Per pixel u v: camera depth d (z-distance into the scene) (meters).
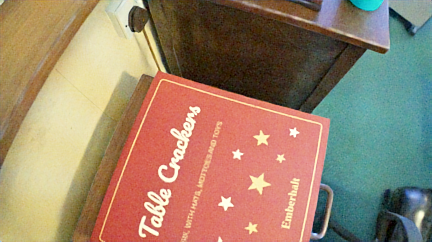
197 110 0.458
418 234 0.531
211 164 0.417
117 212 0.350
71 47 0.367
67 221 0.426
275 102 0.830
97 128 0.506
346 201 1.152
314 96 0.720
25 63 0.255
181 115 0.448
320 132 0.474
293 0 0.446
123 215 0.350
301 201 0.409
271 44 0.569
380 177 1.232
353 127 1.347
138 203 0.364
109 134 0.565
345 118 1.366
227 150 0.433
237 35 0.571
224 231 0.367
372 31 0.451
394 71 1.573
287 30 0.512
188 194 0.386
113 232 0.333
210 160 0.419
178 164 0.407
